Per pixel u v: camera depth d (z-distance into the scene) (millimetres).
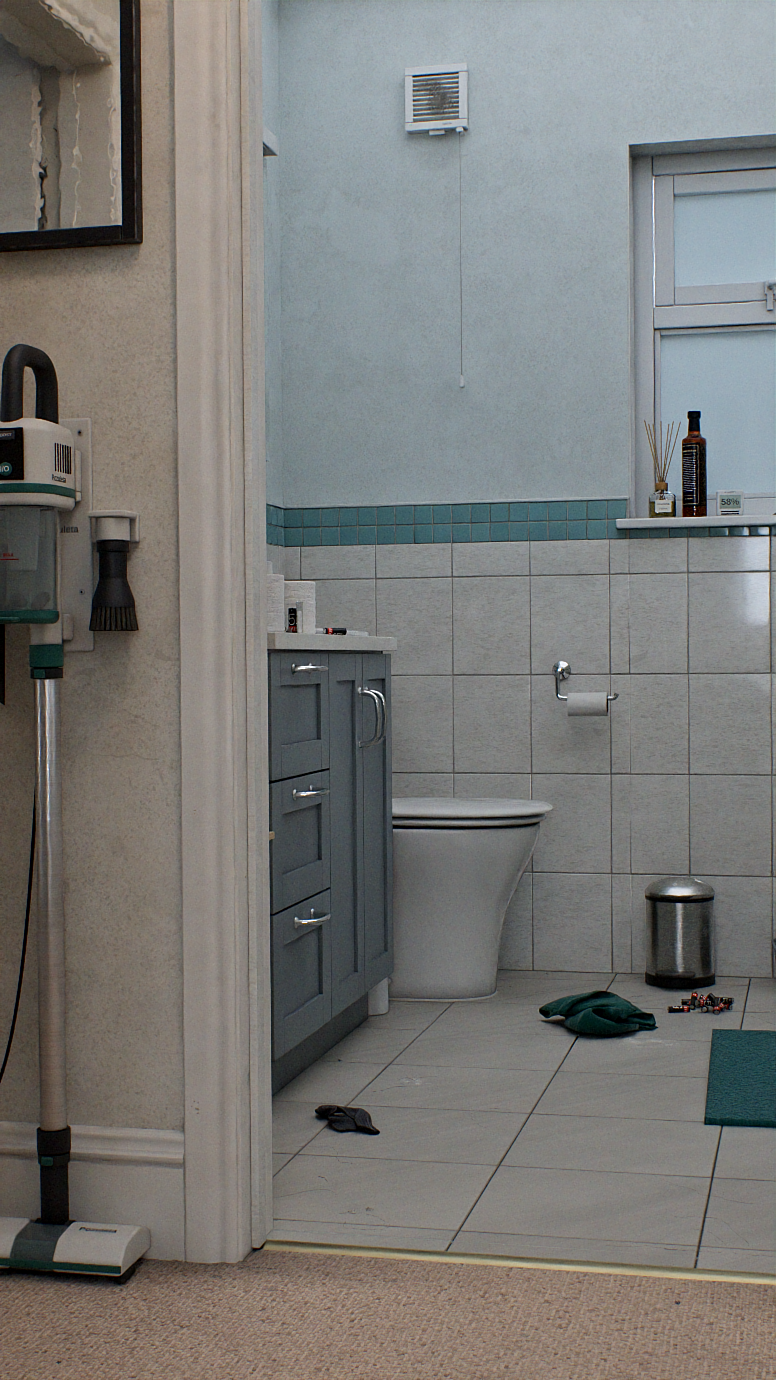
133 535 2417
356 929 3706
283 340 4767
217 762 2397
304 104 4745
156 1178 2414
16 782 2474
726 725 4512
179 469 2395
